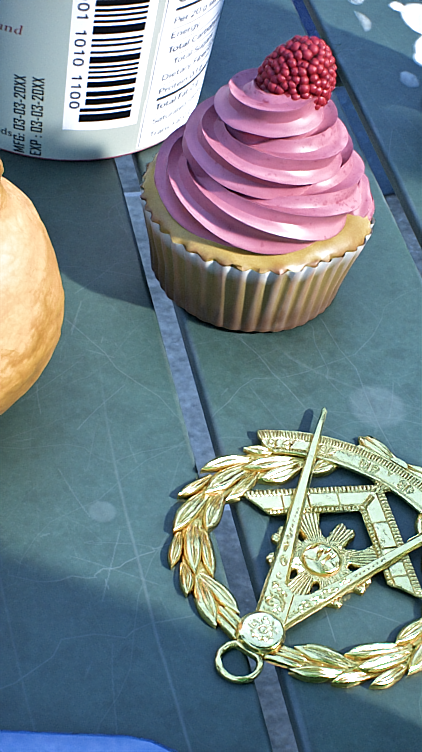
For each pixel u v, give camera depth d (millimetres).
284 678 321
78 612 325
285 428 373
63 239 413
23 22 398
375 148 473
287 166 364
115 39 404
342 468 366
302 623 331
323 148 369
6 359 324
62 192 428
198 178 375
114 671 315
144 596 330
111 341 387
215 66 487
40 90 416
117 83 418
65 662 315
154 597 330
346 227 386
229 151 366
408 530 355
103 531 342
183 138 383
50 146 433
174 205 378
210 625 327
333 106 366
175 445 364
